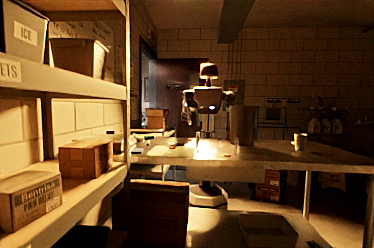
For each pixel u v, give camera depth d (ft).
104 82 2.515
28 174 1.854
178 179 10.830
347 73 11.446
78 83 1.985
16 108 3.024
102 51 2.698
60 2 3.052
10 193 1.466
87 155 2.646
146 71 21.305
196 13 10.037
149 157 3.663
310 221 6.993
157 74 12.023
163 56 12.214
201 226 5.180
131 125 8.073
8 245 1.389
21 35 1.606
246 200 8.502
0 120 2.787
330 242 5.903
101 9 3.249
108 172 2.952
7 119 2.887
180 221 4.323
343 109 11.101
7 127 2.890
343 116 11.674
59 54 2.405
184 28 11.966
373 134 11.612
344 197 8.974
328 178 9.951
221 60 11.955
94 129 5.263
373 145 11.668
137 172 6.678
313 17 10.228
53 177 1.851
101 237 3.390
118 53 6.620
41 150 3.525
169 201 4.340
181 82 11.898
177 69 11.856
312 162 3.473
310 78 11.635
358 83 11.446
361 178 10.328
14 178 1.747
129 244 3.577
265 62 11.763
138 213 4.420
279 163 3.478
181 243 4.366
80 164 2.652
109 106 6.085
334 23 10.887
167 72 11.942
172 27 11.855
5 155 2.875
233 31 9.965
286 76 11.734
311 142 5.603
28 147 3.257
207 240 4.637
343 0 8.593
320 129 11.420
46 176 1.832
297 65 11.629
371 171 3.364
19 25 1.580
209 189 7.462
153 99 12.356
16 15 1.548
